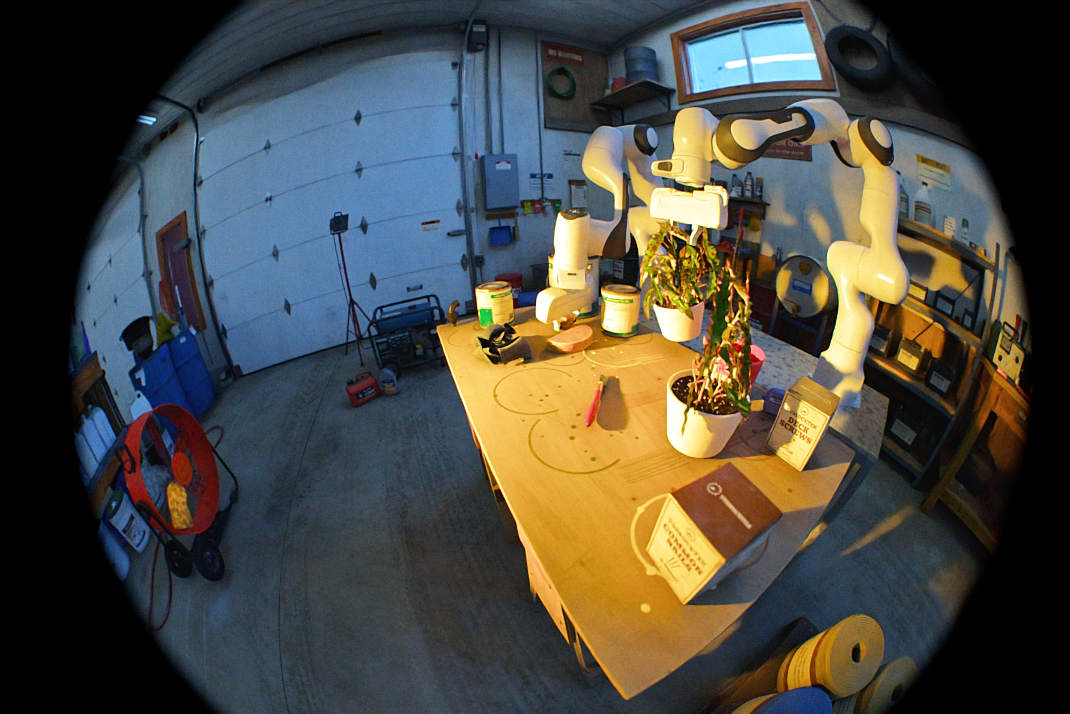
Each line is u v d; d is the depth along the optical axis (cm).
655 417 50.5
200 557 45.1
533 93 247.4
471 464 139.6
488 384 62.3
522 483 39.5
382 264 270.0
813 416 32.0
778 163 152.4
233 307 198.8
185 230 125.0
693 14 119.9
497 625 72.6
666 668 16.7
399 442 152.6
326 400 189.4
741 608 20.3
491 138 255.5
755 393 54.4
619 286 82.3
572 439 46.9
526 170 292.6
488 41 188.9
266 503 101.0
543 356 72.5
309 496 111.9
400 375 211.9
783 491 32.6
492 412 53.9
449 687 50.7
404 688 47.0
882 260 32.9
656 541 26.9
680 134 45.9
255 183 159.5
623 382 61.0
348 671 46.2
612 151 68.1
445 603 78.3
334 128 178.3
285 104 132.0
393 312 217.5
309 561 81.1
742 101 146.5
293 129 154.3
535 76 236.0
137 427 34.4
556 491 38.1
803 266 119.5
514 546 100.9
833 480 31.4
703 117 41.8
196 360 159.3
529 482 39.6
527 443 46.6
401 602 75.9
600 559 28.9
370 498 117.0
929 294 73.3
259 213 177.6
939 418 71.8
